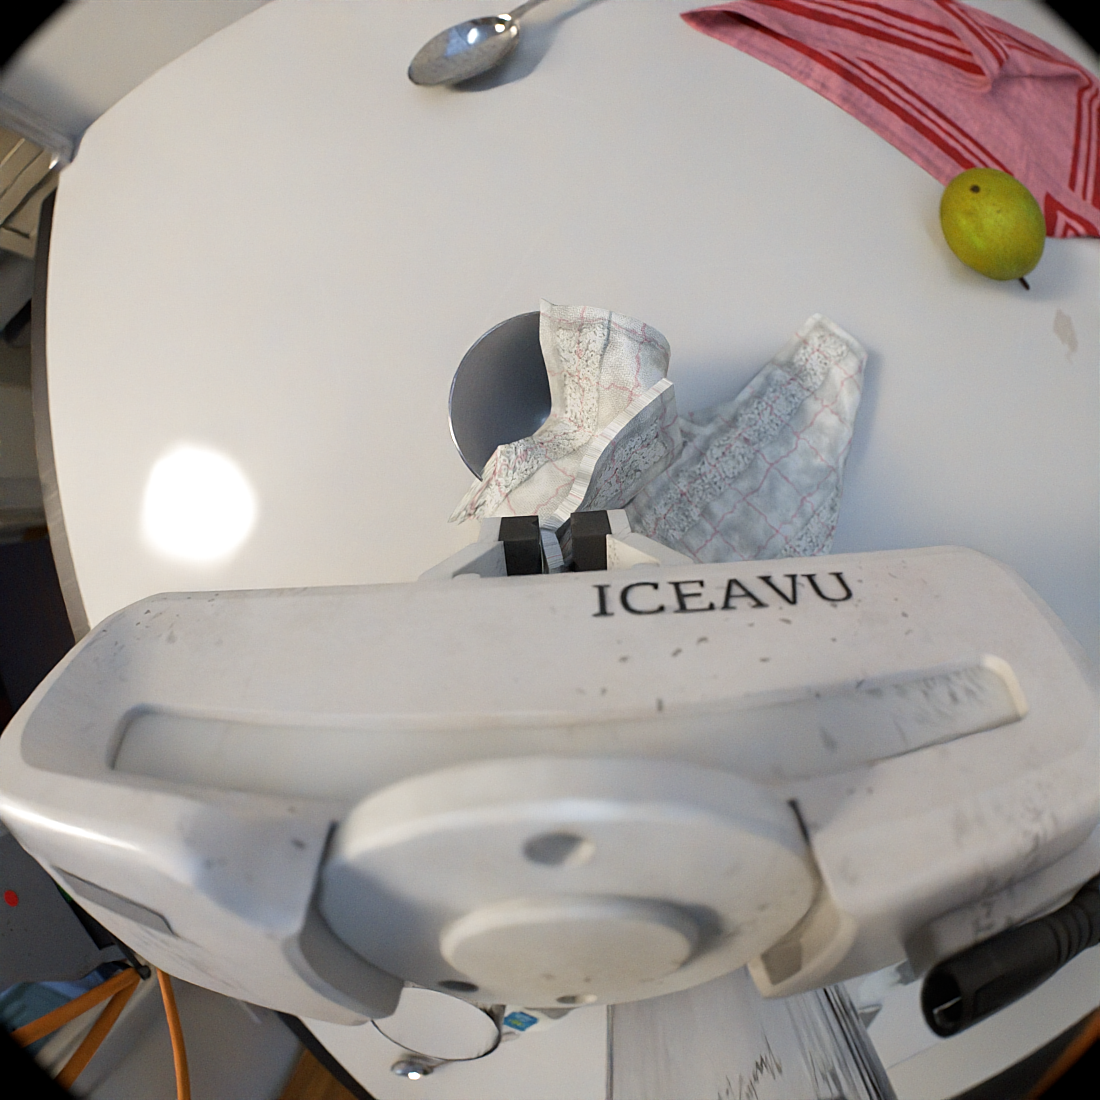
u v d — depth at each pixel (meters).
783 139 0.253
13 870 0.120
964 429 0.261
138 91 0.271
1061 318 0.247
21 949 0.102
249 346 0.282
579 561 0.142
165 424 0.289
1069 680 0.062
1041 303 0.248
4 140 0.265
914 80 0.237
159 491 0.293
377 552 0.286
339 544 0.287
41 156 0.332
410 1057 0.322
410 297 0.275
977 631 0.078
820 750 0.066
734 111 0.254
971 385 0.258
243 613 0.098
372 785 0.066
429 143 0.267
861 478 0.268
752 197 0.259
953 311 0.255
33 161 0.329
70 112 0.244
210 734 0.073
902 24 0.226
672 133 0.258
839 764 0.063
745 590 0.095
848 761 0.063
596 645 0.086
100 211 0.282
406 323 0.276
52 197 0.286
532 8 0.235
